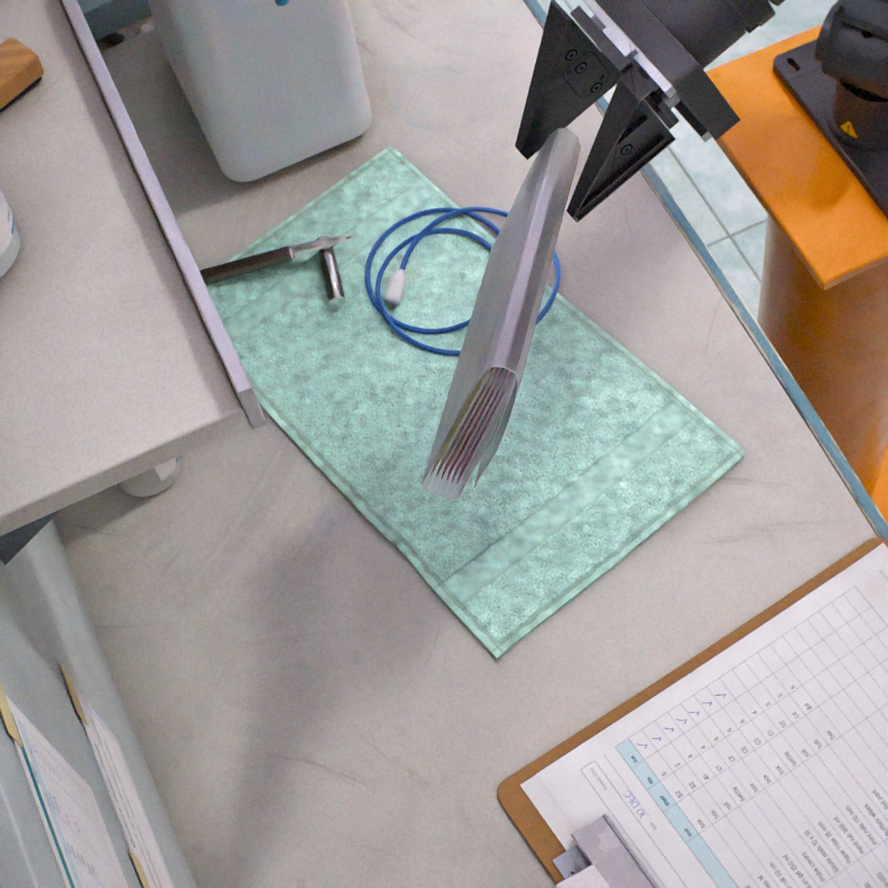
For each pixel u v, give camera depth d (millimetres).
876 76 1219
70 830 759
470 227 1329
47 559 1117
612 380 1251
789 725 1113
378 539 1215
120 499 1252
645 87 871
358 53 1314
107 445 832
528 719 1140
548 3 2575
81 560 1231
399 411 1258
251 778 1139
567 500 1209
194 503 1244
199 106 1307
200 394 841
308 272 1325
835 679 1124
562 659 1157
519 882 1087
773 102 1367
